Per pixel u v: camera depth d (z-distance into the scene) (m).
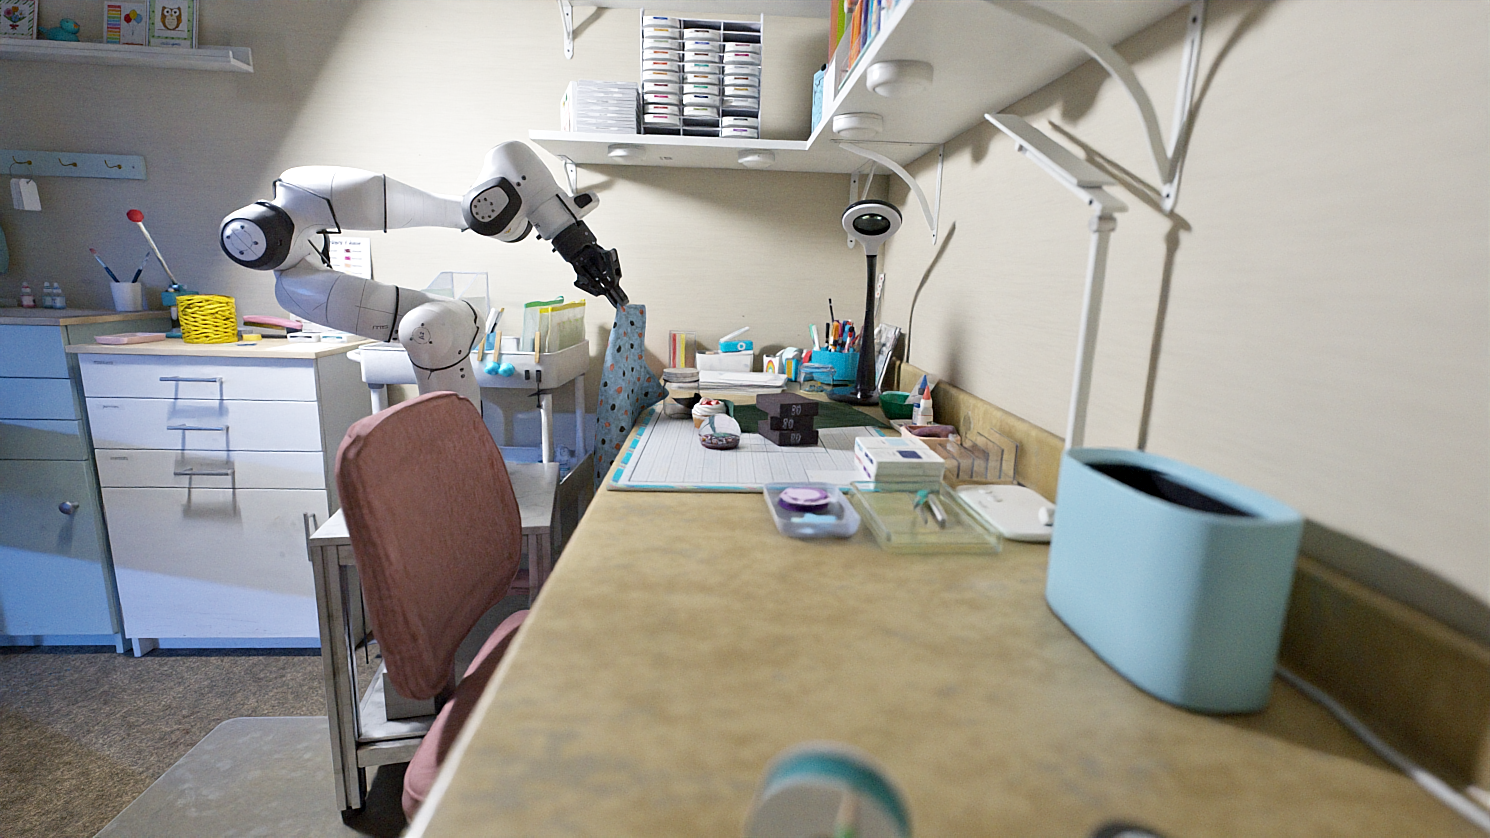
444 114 1.912
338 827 1.294
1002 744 0.457
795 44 1.918
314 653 1.858
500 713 0.473
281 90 1.881
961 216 1.396
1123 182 0.837
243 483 1.727
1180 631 0.493
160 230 1.939
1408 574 0.488
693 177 1.976
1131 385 0.812
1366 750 0.464
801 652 0.560
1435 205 0.475
